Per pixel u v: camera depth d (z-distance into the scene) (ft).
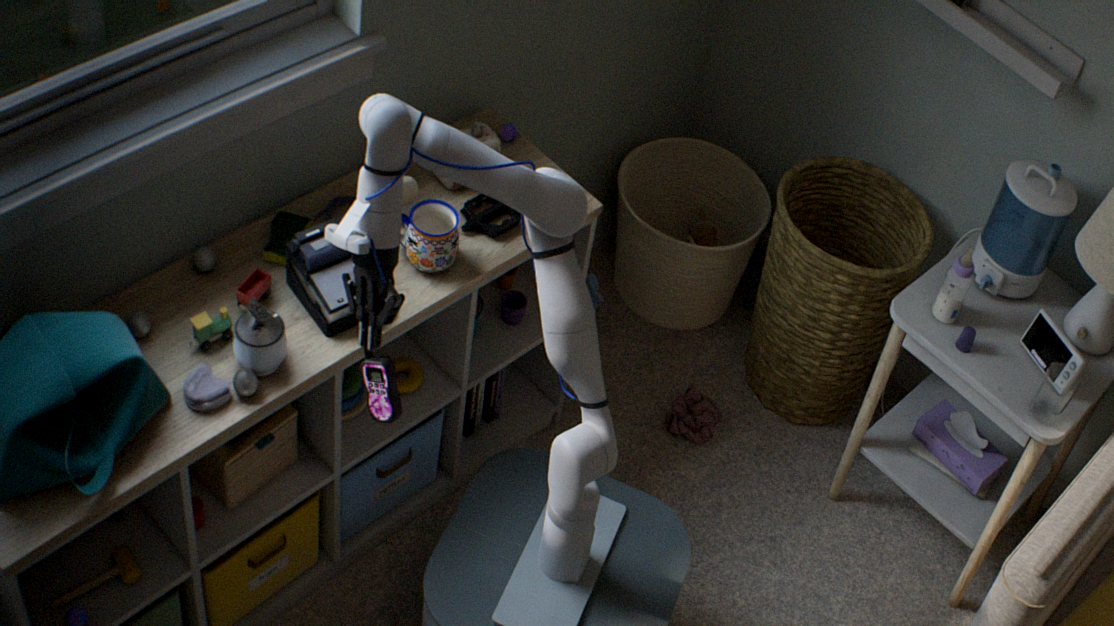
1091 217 9.034
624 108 10.834
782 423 10.917
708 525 10.036
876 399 9.760
